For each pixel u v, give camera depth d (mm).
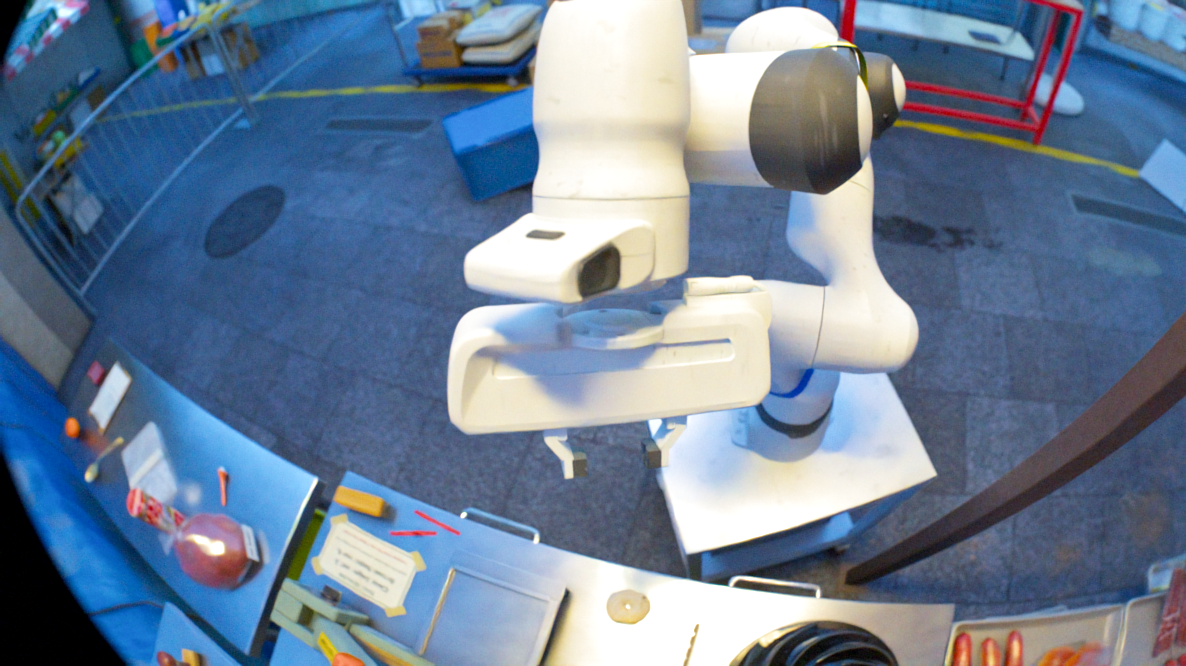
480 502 1566
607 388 323
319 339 2037
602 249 259
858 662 498
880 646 569
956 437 1612
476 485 1608
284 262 2379
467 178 2493
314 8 5358
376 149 3001
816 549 1241
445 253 2346
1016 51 2718
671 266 299
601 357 321
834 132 299
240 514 813
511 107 2574
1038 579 1199
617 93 266
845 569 1352
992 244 2199
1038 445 1536
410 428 1754
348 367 1938
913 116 2913
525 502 1568
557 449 330
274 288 2258
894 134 2789
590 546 1464
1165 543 1120
